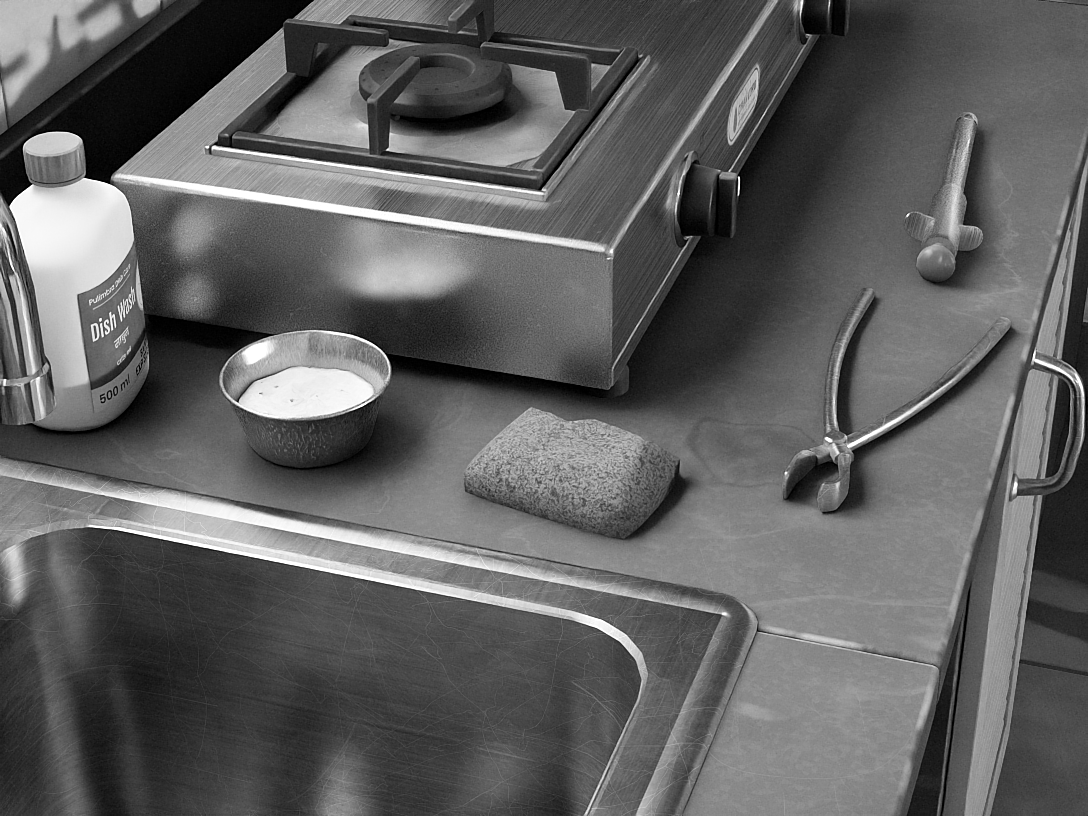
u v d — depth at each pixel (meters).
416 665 1.064
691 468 1.129
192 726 1.134
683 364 1.220
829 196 1.403
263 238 1.188
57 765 1.142
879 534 1.075
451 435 1.159
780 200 1.399
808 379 1.205
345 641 1.072
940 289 1.293
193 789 1.156
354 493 1.112
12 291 0.759
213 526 1.084
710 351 1.233
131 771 1.162
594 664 1.025
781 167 1.442
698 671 0.980
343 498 1.108
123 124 1.397
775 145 1.472
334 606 1.064
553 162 1.188
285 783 1.131
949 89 1.551
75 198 1.124
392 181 1.189
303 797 1.132
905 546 1.066
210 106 1.280
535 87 1.297
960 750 1.640
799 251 1.337
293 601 1.071
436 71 1.281
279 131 1.248
